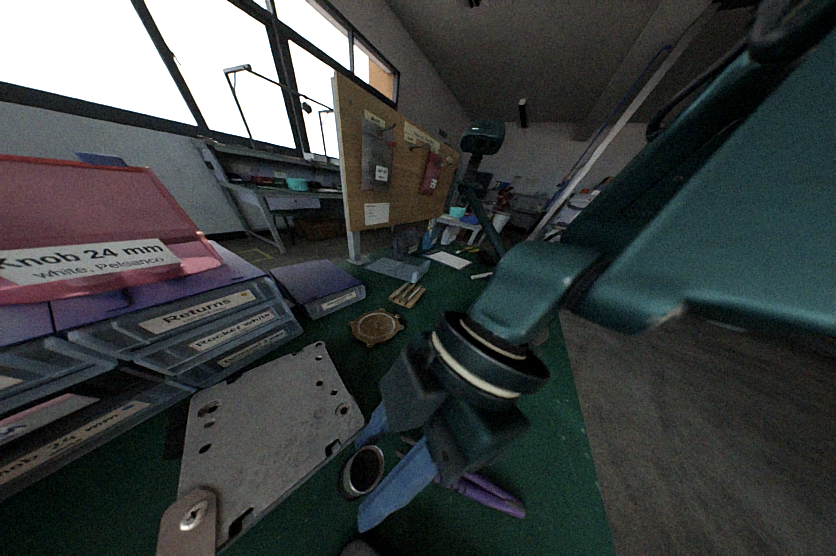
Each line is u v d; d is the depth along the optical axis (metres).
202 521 0.101
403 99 2.636
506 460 0.174
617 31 1.774
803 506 0.624
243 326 0.190
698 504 0.590
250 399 0.156
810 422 0.927
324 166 2.000
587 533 0.142
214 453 0.125
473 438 0.070
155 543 0.114
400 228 3.422
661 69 1.452
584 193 2.198
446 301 0.405
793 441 0.825
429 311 0.364
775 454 0.763
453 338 0.086
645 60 1.663
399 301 0.369
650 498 0.586
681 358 1.231
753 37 0.066
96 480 0.131
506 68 2.526
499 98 3.323
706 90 0.092
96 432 0.138
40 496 0.122
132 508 0.123
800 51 0.061
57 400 0.113
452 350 0.083
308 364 0.191
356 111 0.296
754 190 0.051
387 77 2.476
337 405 0.161
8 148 0.929
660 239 0.061
